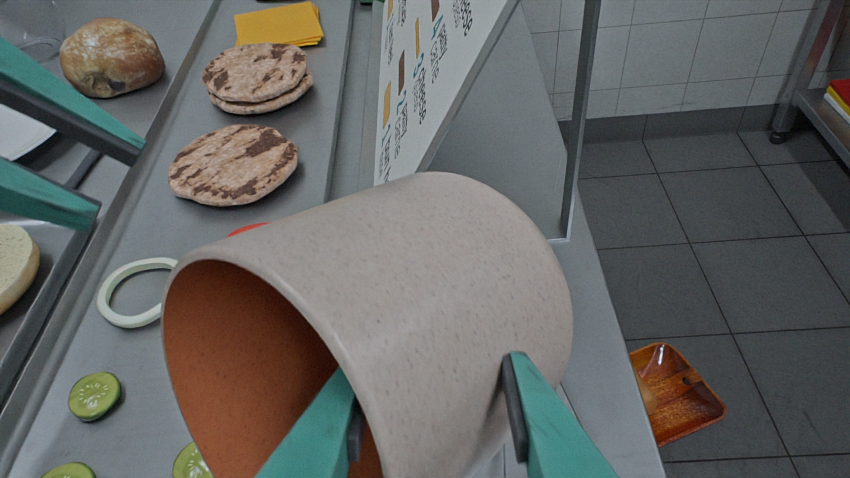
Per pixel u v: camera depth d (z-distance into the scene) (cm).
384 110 56.6
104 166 57.4
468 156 54.8
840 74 186.1
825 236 165.6
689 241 167.7
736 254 163.3
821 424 129.0
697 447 127.2
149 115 63.1
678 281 158.2
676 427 127.9
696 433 129.3
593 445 10.2
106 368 41.1
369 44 68.3
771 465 123.7
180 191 51.7
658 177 187.0
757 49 179.3
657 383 137.0
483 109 59.9
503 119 58.4
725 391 135.6
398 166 45.4
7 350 40.4
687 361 136.5
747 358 141.1
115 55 63.6
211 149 55.3
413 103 46.4
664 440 124.2
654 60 180.7
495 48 68.1
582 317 41.5
